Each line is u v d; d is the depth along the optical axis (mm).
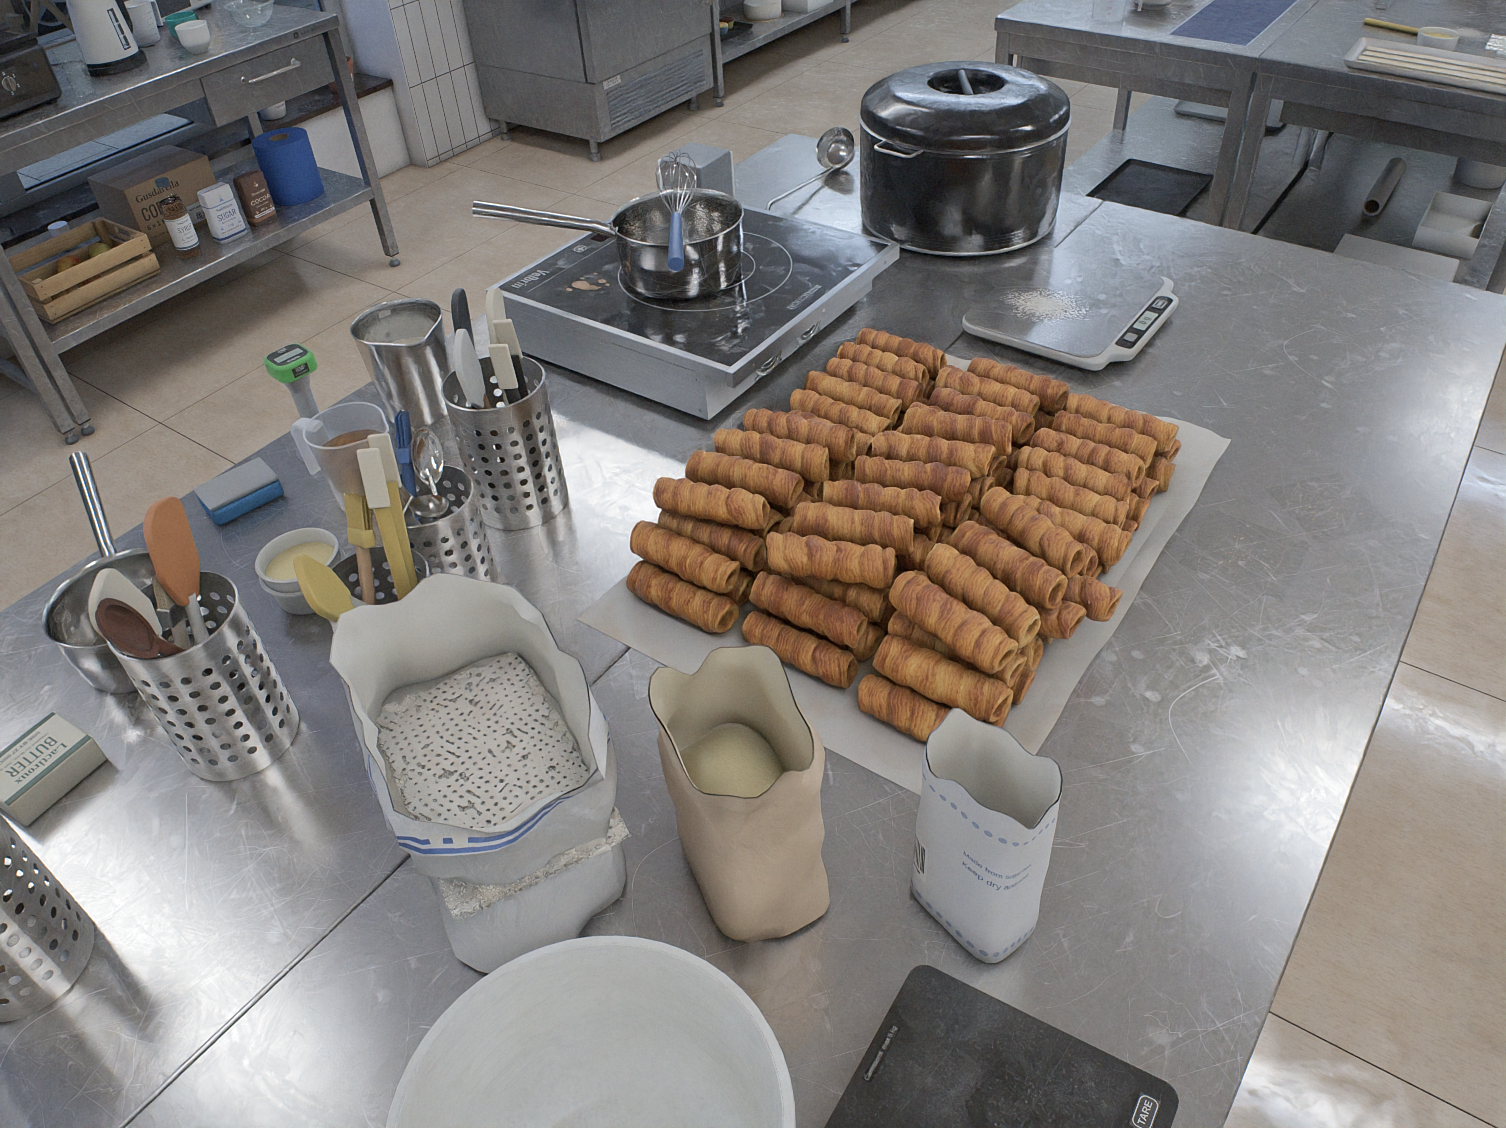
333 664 926
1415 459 1360
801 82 5047
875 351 1461
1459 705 2125
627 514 1358
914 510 1152
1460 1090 1578
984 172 1702
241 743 1050
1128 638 1157
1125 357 1532
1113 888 938
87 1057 866
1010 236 1789
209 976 918
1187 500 1314
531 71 4328
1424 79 2382
